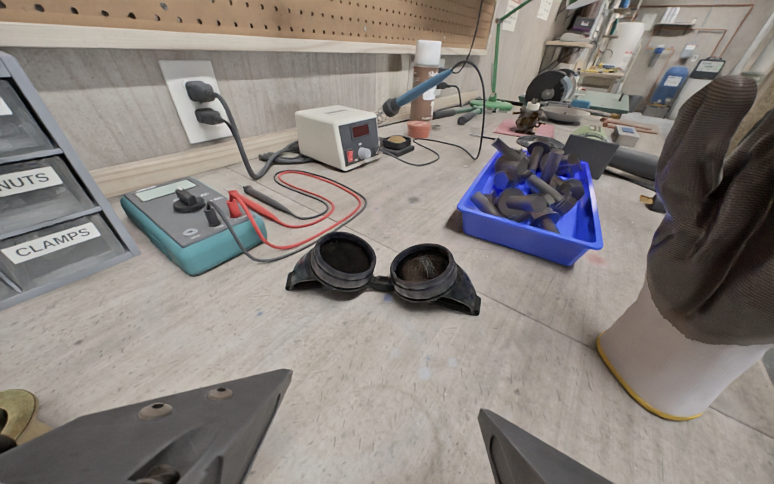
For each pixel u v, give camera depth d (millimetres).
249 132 506
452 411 173
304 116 463
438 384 186
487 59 1244
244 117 488
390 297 247
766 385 197
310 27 499
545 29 1814
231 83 451
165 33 345
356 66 649
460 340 215
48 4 273
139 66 358
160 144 407
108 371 183
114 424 55
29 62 291
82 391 172
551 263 299
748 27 5246
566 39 1876
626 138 703
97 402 167
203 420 62
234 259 280
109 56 334
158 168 399
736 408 183
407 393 180
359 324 223
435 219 364
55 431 50
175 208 279
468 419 170
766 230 129
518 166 384
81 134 340
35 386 173
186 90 400
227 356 195
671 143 141
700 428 172
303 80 553
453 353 206
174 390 175
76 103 327
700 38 5634
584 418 173
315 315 228
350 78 648
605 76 3407
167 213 279
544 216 315
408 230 339
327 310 233
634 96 6352
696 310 154
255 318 223
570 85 1236
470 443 159
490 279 274
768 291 119
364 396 178
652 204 412
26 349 192
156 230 261
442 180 471
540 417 172
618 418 174
